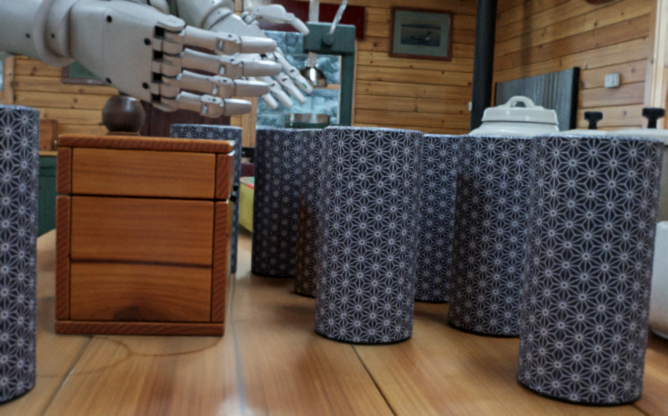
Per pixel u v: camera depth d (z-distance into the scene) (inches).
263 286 24.05
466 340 18.51
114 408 12.72
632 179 13.64
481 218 18.87
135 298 17.30
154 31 21.68
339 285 17.61
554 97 199.96
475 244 19.00
